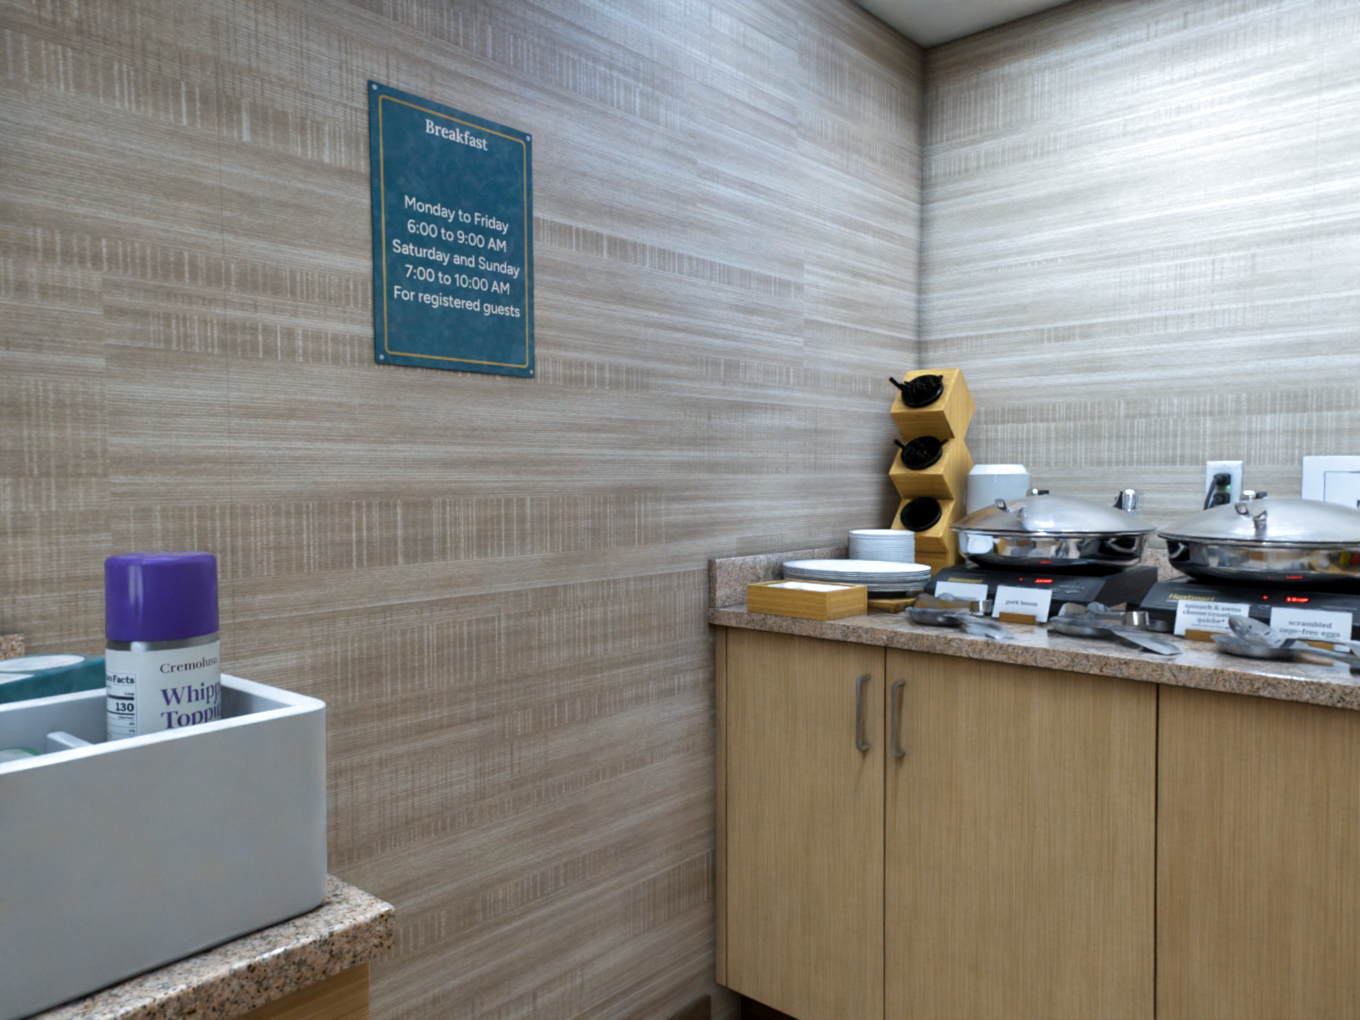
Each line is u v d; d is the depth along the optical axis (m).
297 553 1.377
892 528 2.484
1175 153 2.253
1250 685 1.398
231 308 1.300
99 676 0.881
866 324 2.476
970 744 1.701
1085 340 2.393
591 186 1.766
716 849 2.089
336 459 1.416
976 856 1.703
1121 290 2.336
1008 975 1.675
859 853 1.857
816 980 1.934
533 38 1.659
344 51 1.409
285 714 0.616
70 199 1.163
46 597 1.156
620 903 1.882
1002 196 2.515
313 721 0.630
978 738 1.691
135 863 0.553
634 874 1.908
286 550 1.365
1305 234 2.097
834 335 2.369
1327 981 1.378
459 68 1.552
